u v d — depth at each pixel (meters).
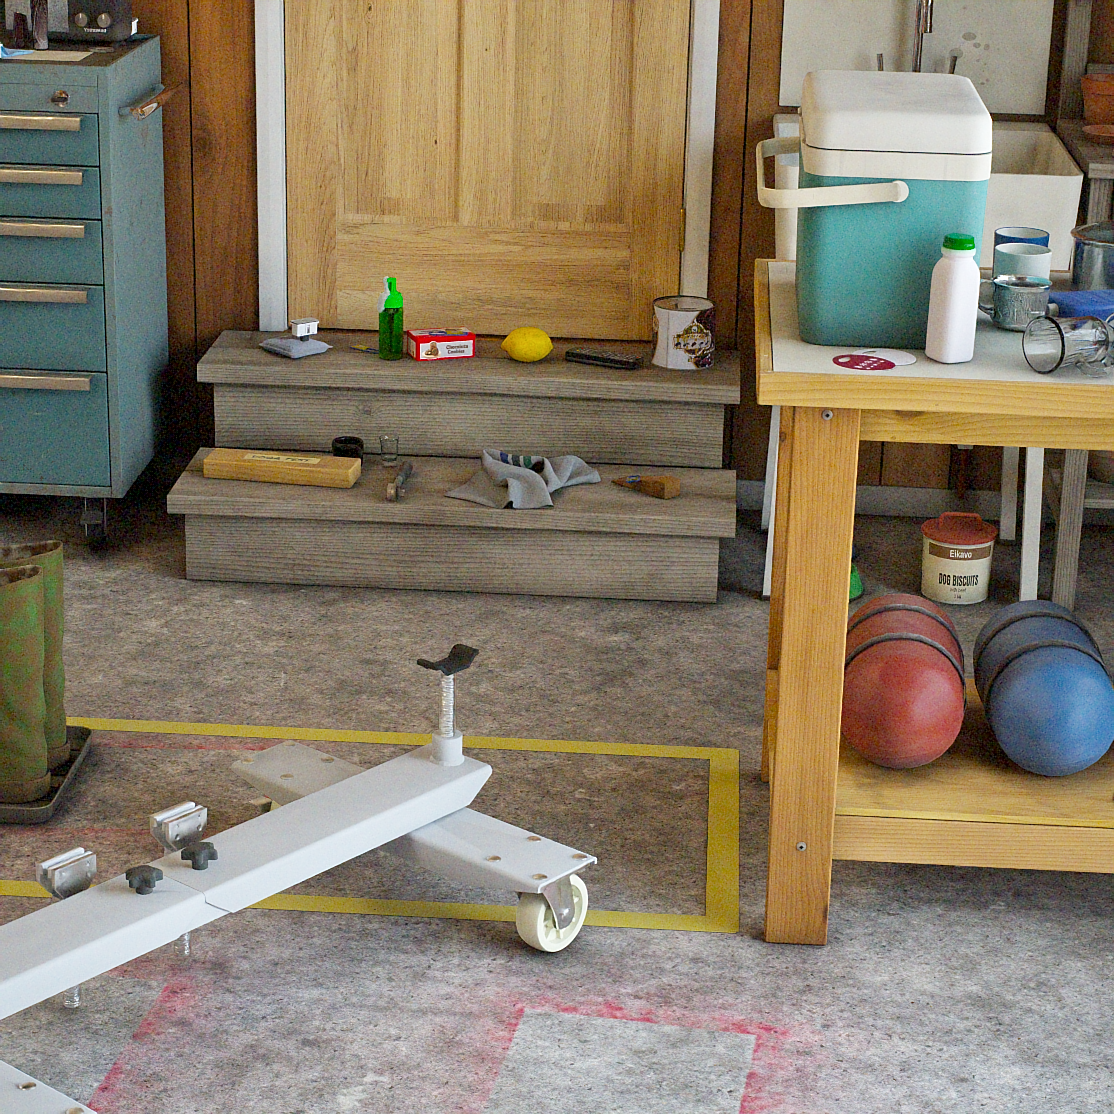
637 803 4.099
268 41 5.270
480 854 3.564
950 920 3.740
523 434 5.222
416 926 3.681
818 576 3.473
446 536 4.976
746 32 5.215
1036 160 5.138
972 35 5.182
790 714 3.541
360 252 5.418
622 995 3.504
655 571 4.972
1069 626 3.819
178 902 3.298
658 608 4.954
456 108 5.318
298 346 5.263
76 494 5.121
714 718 4.440
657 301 5.287
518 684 4.566
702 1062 3.341
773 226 5.342
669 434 5.202
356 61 5.294
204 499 4.962
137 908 3.280
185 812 3.477
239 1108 3.207
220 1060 3.316
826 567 3.468
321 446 5.259
